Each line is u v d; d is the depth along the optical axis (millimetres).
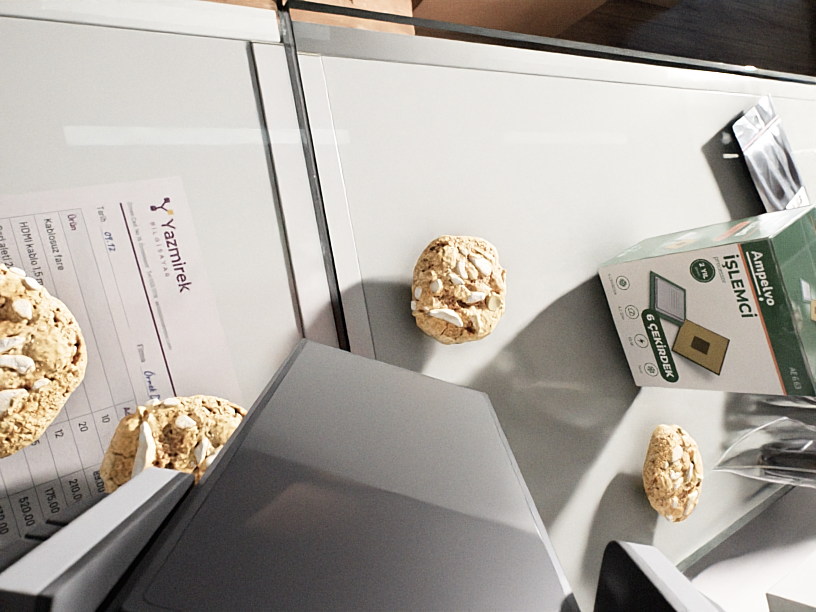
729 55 2479
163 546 68
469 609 75
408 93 312
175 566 66
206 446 215
